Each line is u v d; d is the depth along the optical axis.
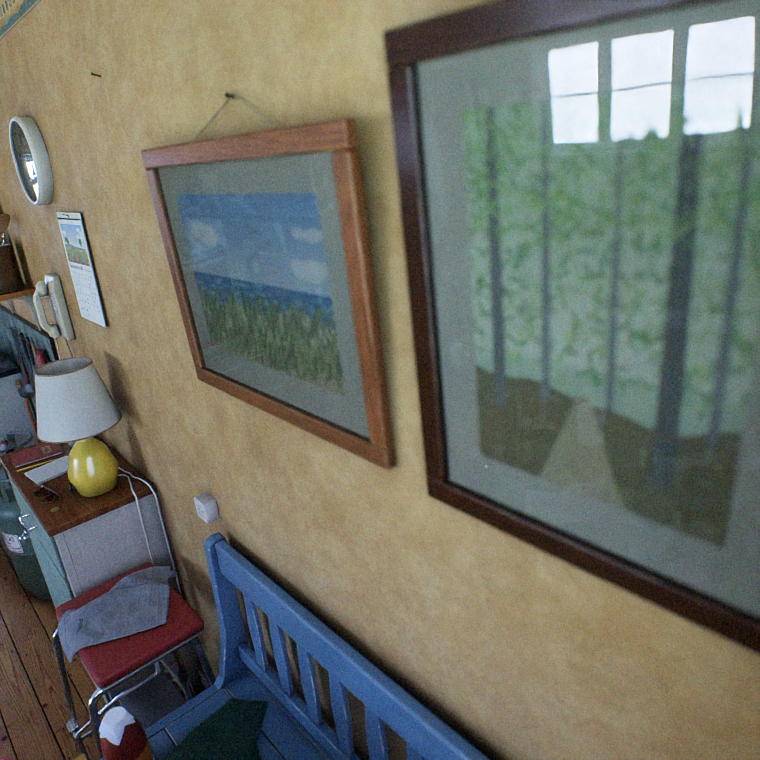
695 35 0.367
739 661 0.508
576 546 0.584
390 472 0.814
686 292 0.429
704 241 0.408
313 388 0.876
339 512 0.951
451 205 0.563
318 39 0.664
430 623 0.853
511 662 0.743
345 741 1.123
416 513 0.798
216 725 1.296
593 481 0.553
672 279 0.433
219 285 0.983
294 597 1.192
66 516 1.565
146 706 1.611
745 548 0.464
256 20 0.735
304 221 0.745
